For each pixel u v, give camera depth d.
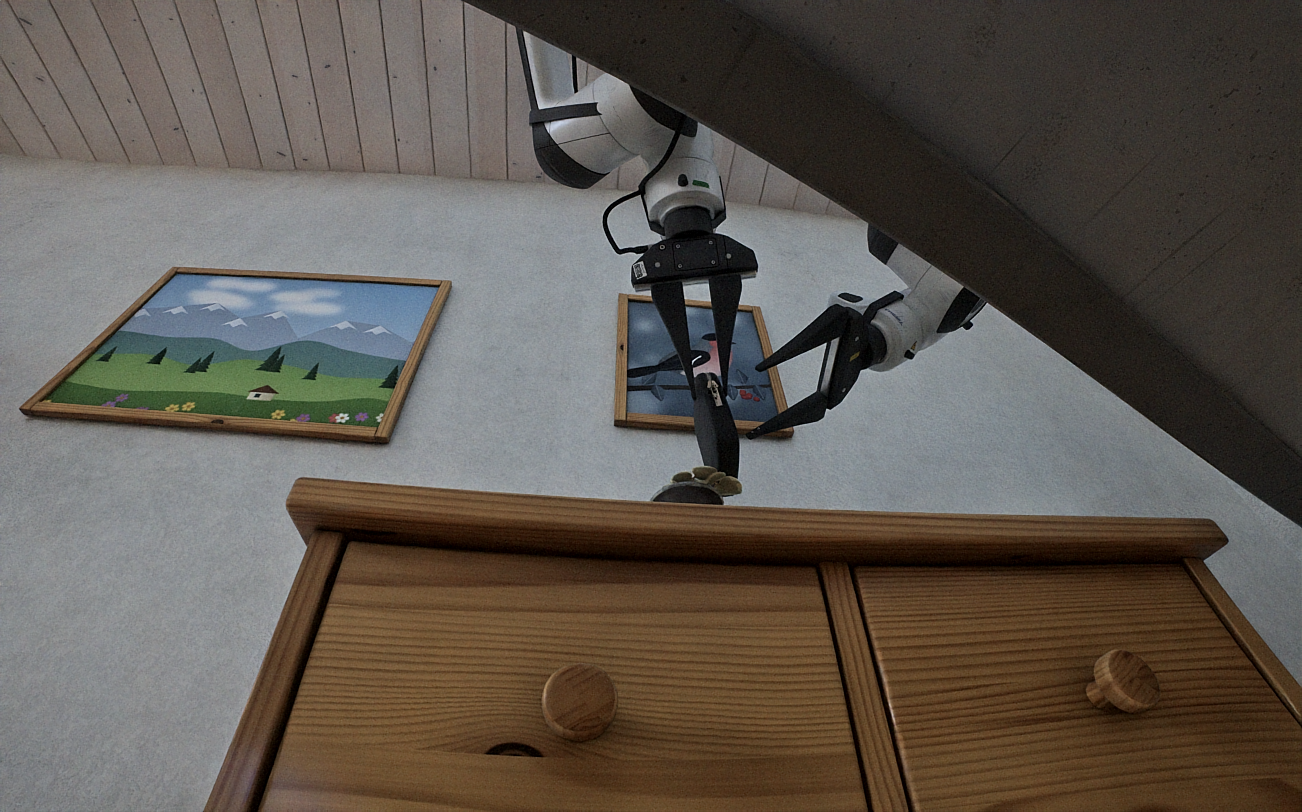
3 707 0.599
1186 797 0.264
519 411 1.075
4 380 0.955
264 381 1.024
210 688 0.652
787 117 0.166
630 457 1.029
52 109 1.529
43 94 1.499
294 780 0.229
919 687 0.298
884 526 0.348
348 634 0.281
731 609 0.321
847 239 1.786
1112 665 0.284
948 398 1.269
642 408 1.099
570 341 1.240
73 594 0.703
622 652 0.296
